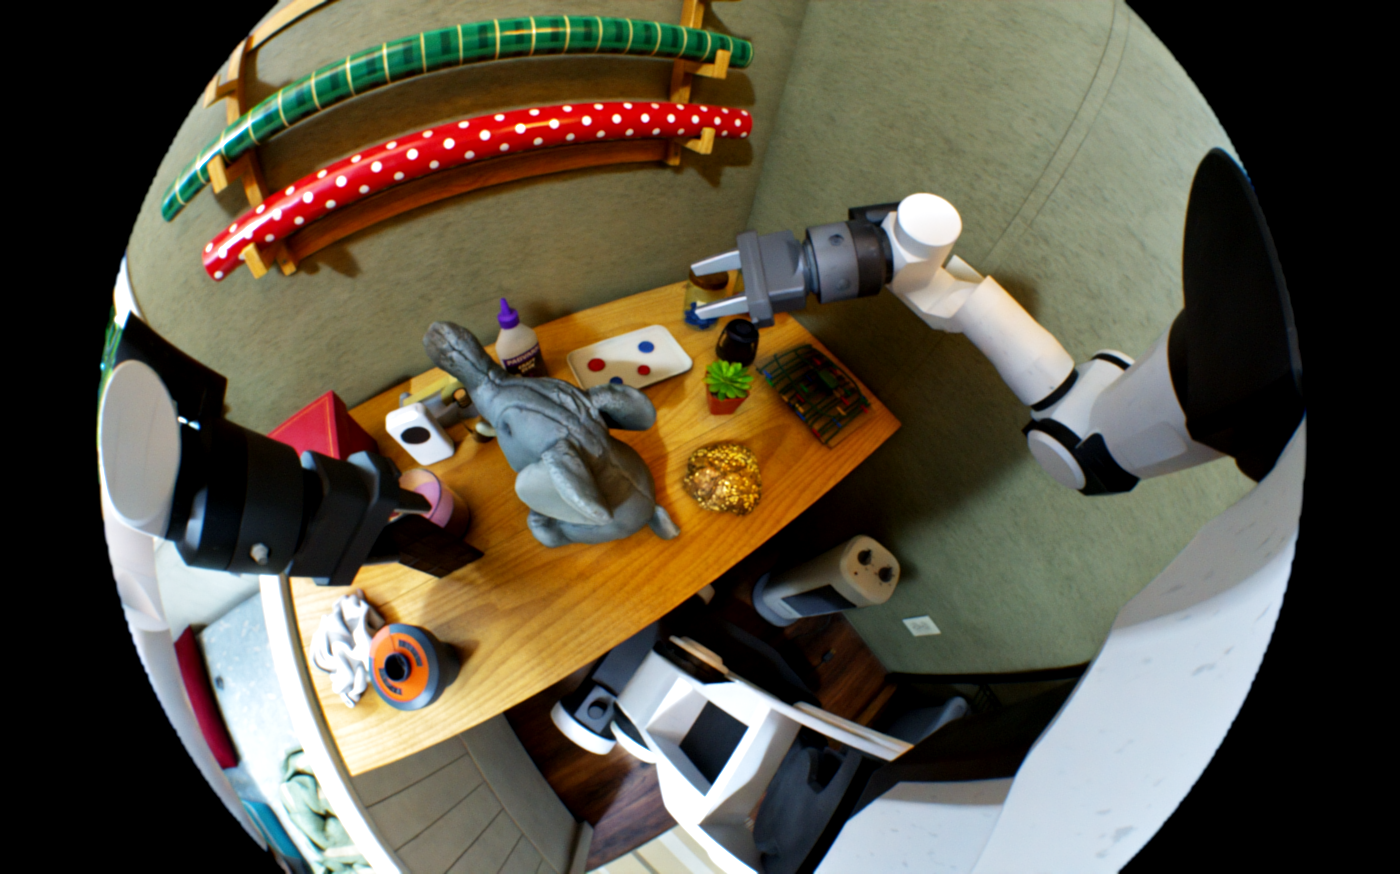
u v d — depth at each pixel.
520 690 0.312
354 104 0.171
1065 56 0.124
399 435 0.357
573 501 0.264
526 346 0.460
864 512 0.847
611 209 0.526
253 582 0.374
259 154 0.115
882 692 0.981
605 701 0.718
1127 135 0.126
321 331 0.334
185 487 0.050
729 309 0.377
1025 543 0.487
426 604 0.336
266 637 0.334
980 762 0.061
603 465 0.323
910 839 0.052
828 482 0.535
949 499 0.614
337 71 0.102
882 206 0.315
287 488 0.115
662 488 0.484
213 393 0.076
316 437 0.287
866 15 0.283
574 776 0.721
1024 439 0.441
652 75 0.362
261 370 0.281
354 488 0.170
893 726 0.816
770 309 0.344
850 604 0.686
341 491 0.157
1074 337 0.320
